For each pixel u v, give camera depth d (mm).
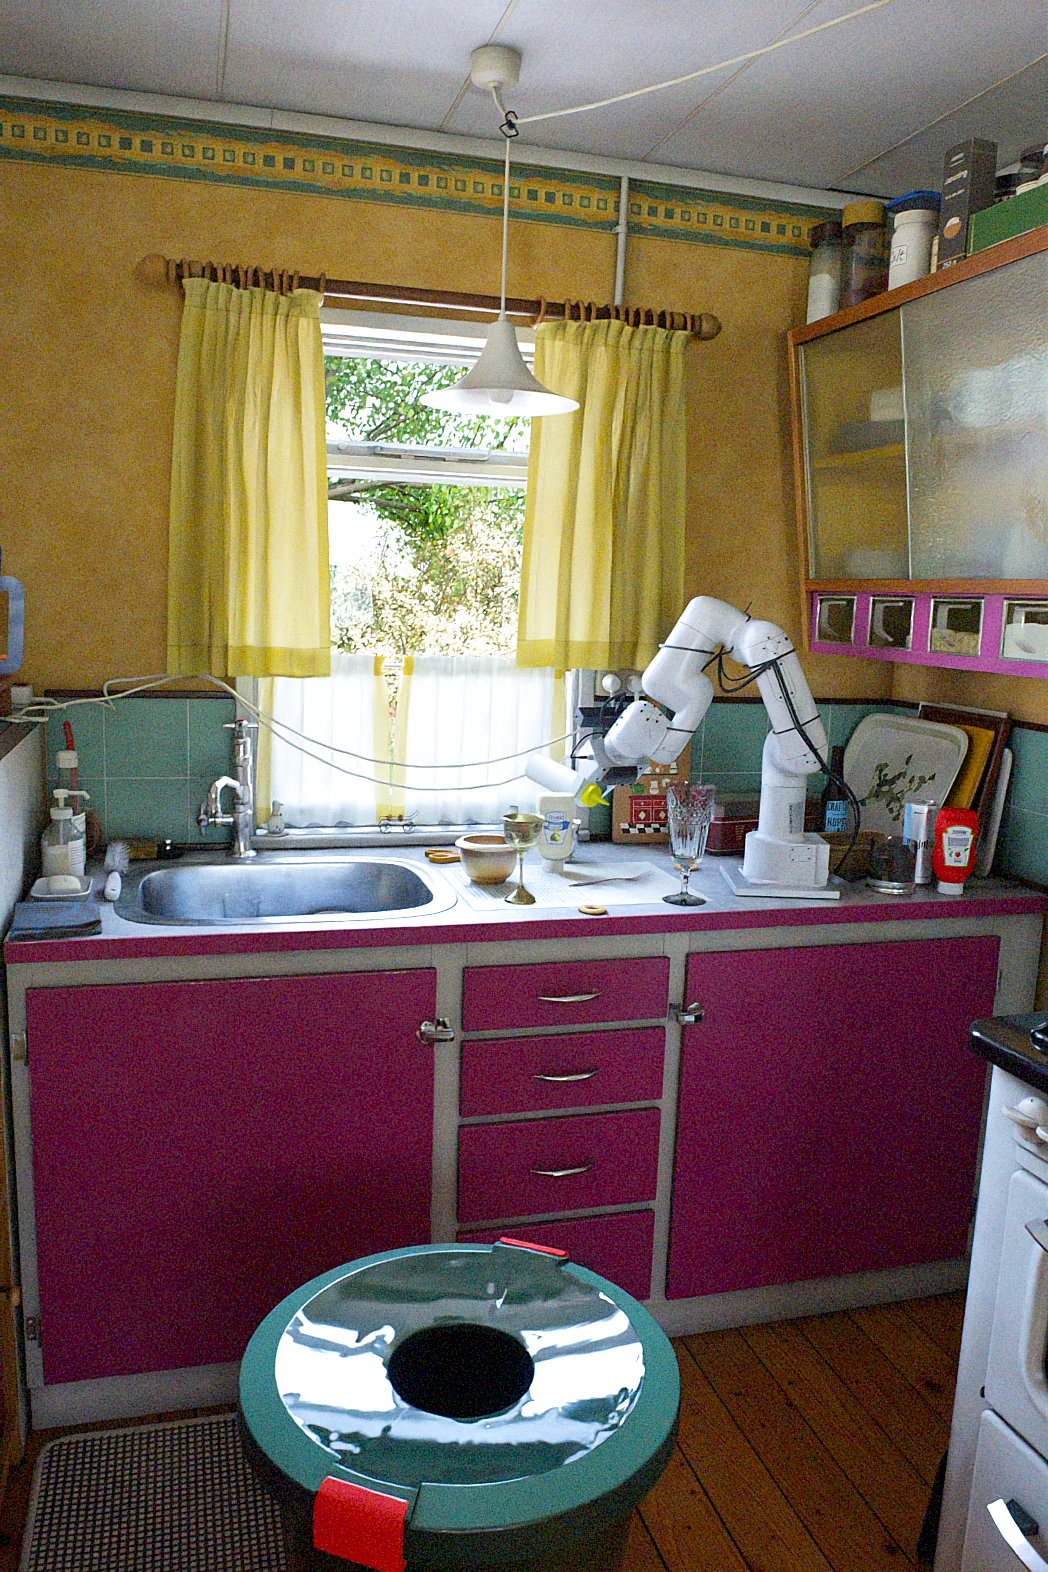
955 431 1897
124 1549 1576
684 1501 1713
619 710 2152
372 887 2202
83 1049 1688
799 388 2353
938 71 1825
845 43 1748
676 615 2370
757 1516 1688
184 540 2069
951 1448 1496
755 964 1976
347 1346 1263
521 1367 1442
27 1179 1711
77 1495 1666
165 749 2206
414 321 2199
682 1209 2014
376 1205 1854
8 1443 1641
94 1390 1821
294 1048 1776
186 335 2009
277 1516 1649
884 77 1857
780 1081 2028
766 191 2349
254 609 2112
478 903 1933
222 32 1782
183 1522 1629
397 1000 1809
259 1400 1160
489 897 1974
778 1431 1869
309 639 2169
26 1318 1742
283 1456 1088
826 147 2160
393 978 1802
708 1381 1994
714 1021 1971
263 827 2274
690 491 2422
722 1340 2102
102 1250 1743
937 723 2333
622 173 2263
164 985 1706
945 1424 1894
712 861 2312
